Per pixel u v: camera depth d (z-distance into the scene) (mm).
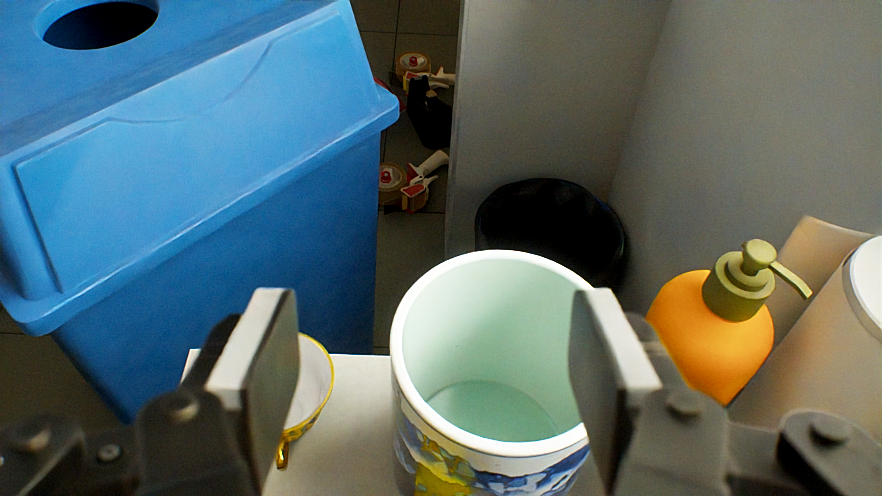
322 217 962
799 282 388
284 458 501
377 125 897
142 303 789
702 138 971
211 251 829
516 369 552
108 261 705
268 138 787
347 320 1209
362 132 881
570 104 1280
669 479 79
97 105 651
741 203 842
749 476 93
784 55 751
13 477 85
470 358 548
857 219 612
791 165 729
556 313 475
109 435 100
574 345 140
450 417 557
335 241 1025
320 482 529
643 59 1203
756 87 814
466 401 567
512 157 1383
